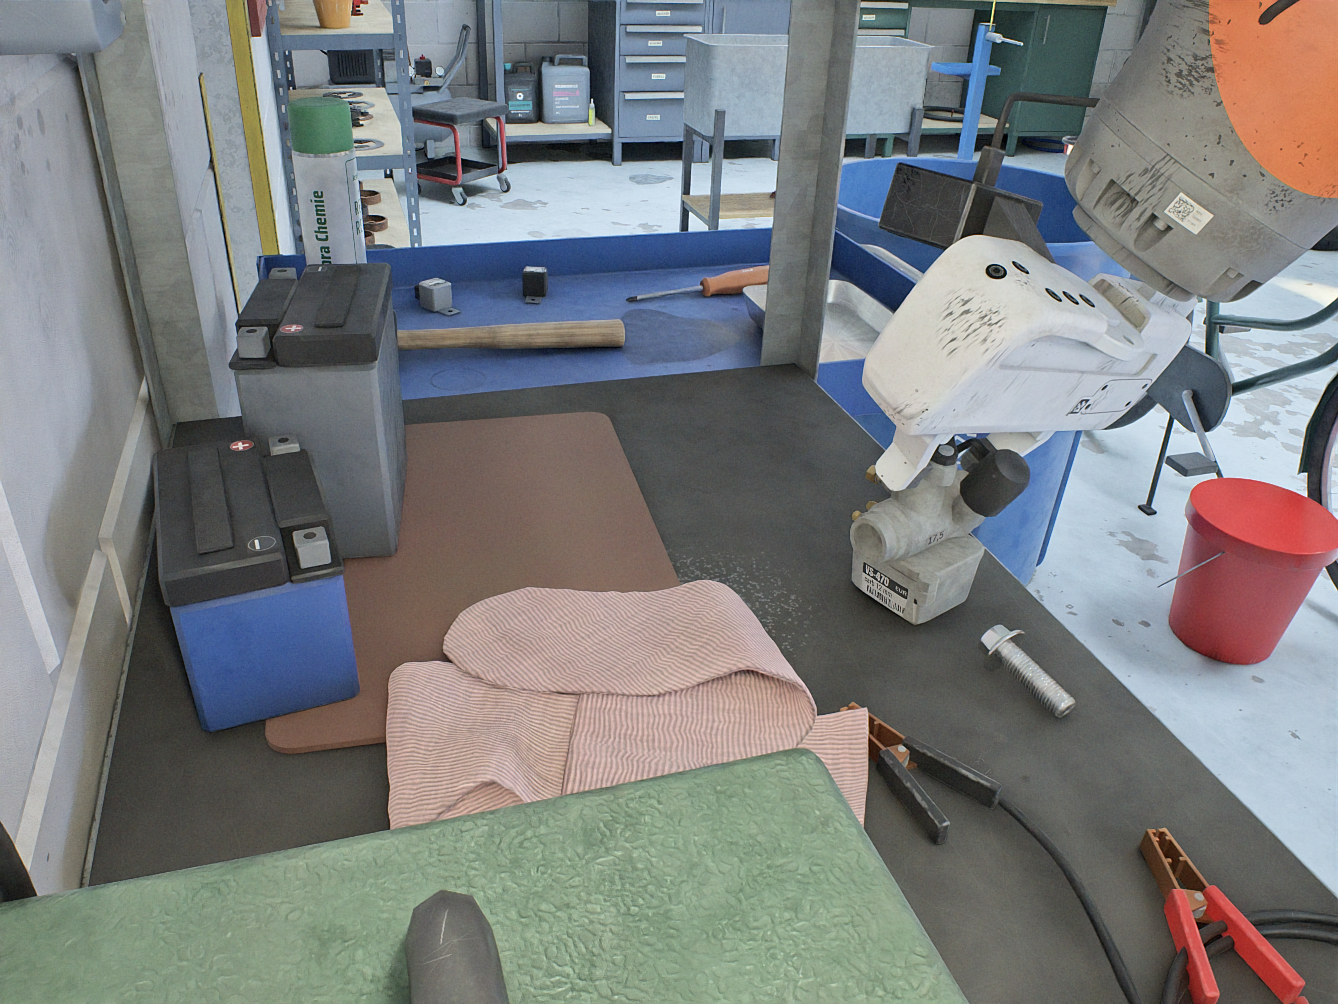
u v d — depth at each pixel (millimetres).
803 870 194
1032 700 486
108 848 390
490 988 127
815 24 701
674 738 447
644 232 4317
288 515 435
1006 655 490
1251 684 1929
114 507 554
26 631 383
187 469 465
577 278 1317
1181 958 357
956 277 397
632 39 5039
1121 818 424
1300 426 2939
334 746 440
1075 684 498
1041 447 1903
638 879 191
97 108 579
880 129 3971
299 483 458
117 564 539
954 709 479
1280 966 350
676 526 608
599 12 5231
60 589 434
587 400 751
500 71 4929
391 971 172
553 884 189
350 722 450
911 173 478
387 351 559
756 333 1177
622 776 410
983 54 4268
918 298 406
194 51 1156
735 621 493
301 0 3861
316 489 454
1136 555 2307
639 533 592
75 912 178
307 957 174
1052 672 505
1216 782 443
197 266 982
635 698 464
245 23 2102
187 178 985
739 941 180
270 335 509
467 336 1074
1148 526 2418
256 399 501
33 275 447
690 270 1362
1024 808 427
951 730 467
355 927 179
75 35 384
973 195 457
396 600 528
